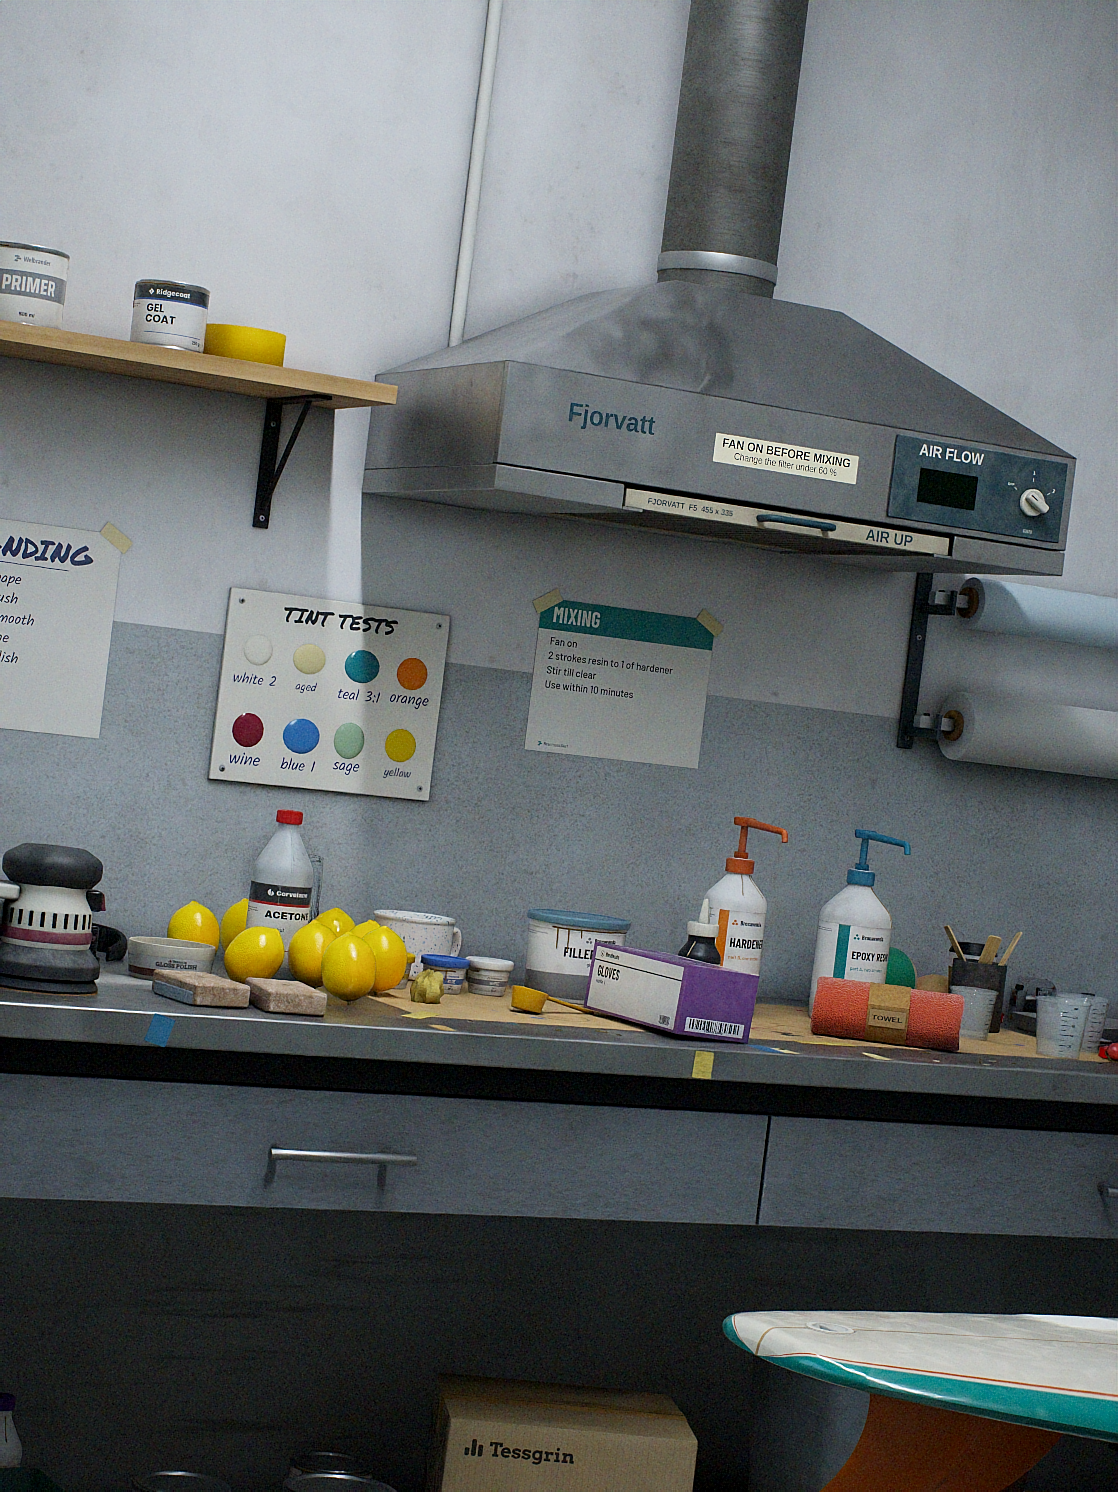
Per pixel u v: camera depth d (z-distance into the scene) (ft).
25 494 12.226
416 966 12.571
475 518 13.088
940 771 14.197
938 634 14.146
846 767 13.974
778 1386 12.706
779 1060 11.545
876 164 13.837
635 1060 11.277
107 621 12.404
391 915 12.582
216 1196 10.741
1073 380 14.379
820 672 13.883
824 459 12.301
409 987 12.330
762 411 12.164
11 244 11.626
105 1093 10.539
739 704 13.709
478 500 12.438
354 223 12.761
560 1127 11.315
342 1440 13.097
